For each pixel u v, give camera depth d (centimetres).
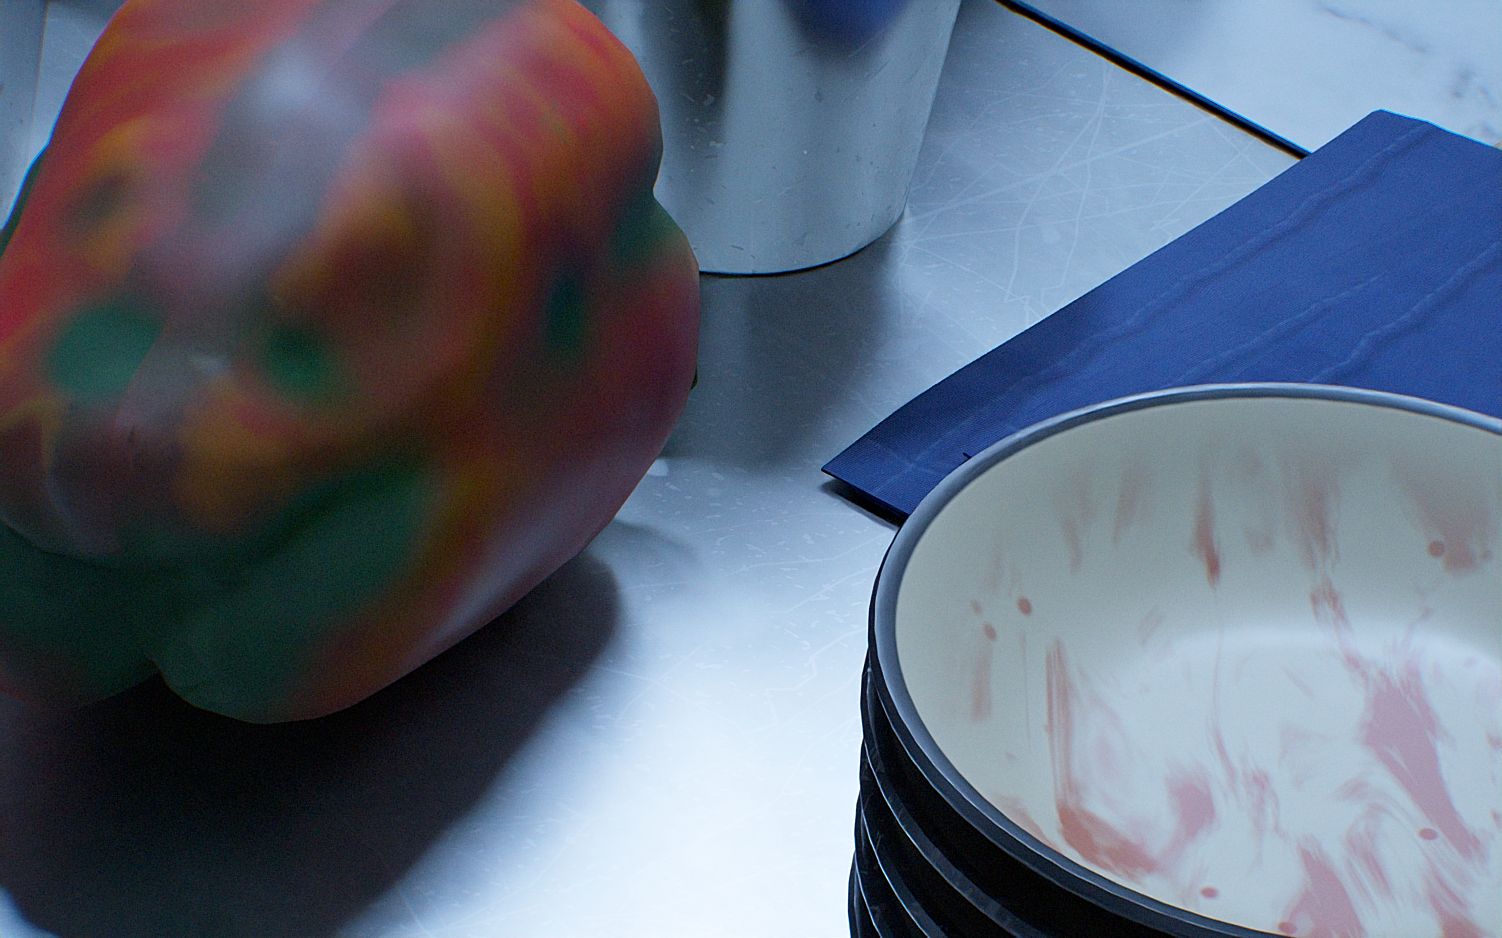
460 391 43.4
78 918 43.7
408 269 43.0
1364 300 53.4
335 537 43.1
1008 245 55.4
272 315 42.2
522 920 44.1
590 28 46.0
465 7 45.0
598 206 45.0
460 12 44.9
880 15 52.1
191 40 44.3
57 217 43.4
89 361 42.2
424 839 45.0
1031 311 54.2
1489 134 58.3
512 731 46.6
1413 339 52.6
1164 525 42.4
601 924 44.1
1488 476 42.5
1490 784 40.5
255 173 42.8
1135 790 40.1
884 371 52.8
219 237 42.4
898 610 39.6
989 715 40.0
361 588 43.1
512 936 43.9
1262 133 58.2
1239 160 57.5
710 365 52.7
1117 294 53.9
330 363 42.6
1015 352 52.6
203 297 42.1
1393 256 54.6
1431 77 59.4
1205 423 42.7
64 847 44.5
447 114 43.7
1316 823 39.9
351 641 43.2
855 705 47.4
